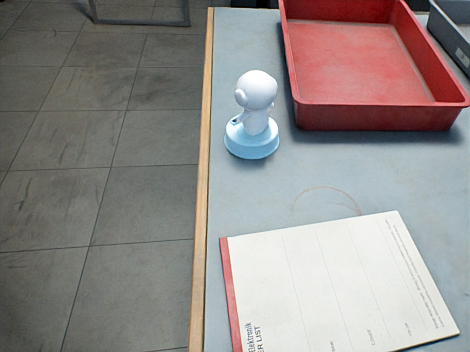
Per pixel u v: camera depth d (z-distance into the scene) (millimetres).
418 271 429
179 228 1311
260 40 759
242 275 402
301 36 784
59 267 1169
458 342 384
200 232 439
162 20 2244
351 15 835
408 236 461
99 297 1120
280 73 685
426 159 569
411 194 517
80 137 1556
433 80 678
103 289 1137
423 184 532
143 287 1155
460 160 576
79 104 1694
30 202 1317
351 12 831
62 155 1479
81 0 2360
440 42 829
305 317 379
